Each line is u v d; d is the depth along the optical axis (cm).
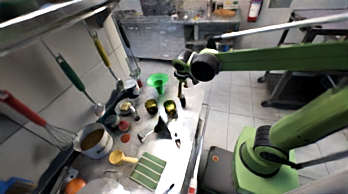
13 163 51.7
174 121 83.6
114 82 96.3
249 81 224.9
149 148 73.2
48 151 62.7
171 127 80.8
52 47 58.1
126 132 82.0
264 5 213.1
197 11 241.2
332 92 37.6
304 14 134.9
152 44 261.3
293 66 39.3
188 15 231.2
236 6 215.7
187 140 73.9
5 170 49.8
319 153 138.2
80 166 70.6
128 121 87.6
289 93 173.3
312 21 35.2
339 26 109.3
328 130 40.3
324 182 33.6
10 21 29.6
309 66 37.4
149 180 61.8
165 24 223.3
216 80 236.1
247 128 88.8
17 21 30.2
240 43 264.7
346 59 32.6
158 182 61.1
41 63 55.3
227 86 222.6
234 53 45.6
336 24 112.4
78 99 72.8
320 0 189.2
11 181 36.1
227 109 190.4
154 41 255.2
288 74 142.0
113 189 49.3
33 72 53.3
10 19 31.5
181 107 90.7
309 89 174.2
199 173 138.6
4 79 46.2
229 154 133.9
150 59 313.8
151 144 74.7
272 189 65.1
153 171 64.4
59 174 66.6
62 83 64.0
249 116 178.6
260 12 220.9
